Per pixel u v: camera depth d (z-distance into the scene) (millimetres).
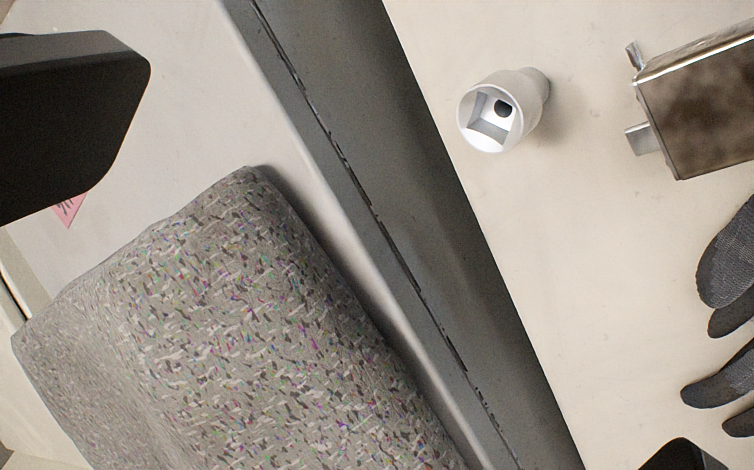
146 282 369
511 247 349
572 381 368
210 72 408
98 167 92
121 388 482
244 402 385
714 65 229
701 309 306
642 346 333
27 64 67
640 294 320
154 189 499
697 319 309
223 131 426
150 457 518
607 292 329
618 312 331
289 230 388
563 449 502
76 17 456
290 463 393
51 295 696
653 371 336
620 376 348
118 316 386
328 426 385
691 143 246
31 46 70
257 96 395
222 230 369
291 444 390
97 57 77
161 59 427
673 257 302
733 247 272
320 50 432
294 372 378
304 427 386
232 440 392
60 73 71
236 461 396
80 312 434
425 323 430
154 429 475
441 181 485
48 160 79
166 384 389
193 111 433
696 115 240
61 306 461
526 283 354
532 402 491
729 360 307
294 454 392
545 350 368
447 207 482
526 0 285
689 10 252
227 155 435
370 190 430
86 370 510
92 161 89
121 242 562
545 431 492
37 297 781
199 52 405
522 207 334
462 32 308
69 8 456
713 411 326
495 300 492
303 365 377
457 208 490
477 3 298
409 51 328
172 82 431
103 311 398
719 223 283
